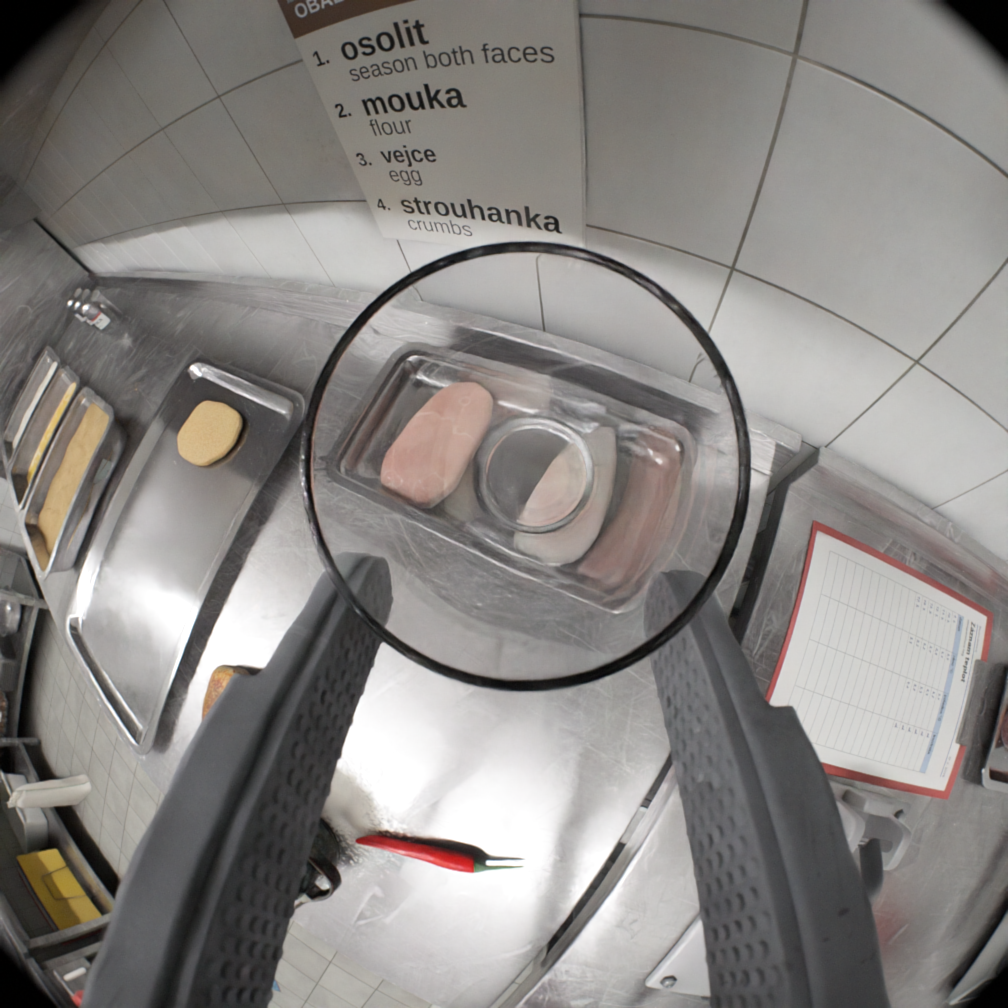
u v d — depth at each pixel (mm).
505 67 148
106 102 167
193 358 543
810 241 172
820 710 288
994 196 66
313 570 397
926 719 257
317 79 174
